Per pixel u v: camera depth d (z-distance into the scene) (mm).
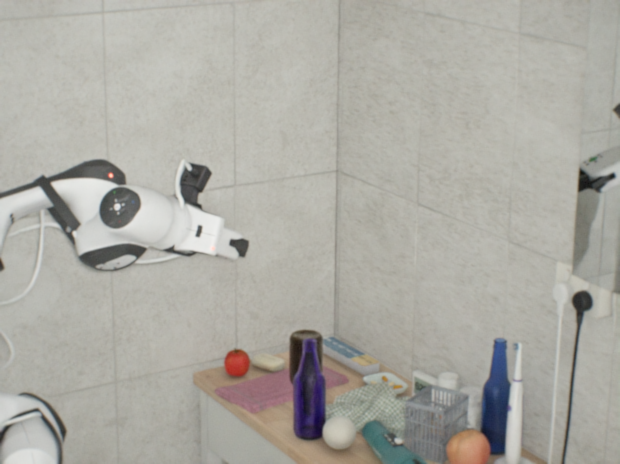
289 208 3126
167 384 3077
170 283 3014
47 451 2219
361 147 3063
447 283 2859
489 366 2777
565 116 2472
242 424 2909
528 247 2615
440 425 2808
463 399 2673
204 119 2952
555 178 2520
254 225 3089
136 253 2230
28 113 2741
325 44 3063
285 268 3163
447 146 2789
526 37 2532
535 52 2516
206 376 3039
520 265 2644
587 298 2424
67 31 2740
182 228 2246
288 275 3172
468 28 2674
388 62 2924
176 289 3026
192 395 3119
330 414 2838
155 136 2902
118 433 3044
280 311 3187
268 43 2987
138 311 2990
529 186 2586
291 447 2711
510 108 2601
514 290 2671
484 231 2728
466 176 2749
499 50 2603
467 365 2841
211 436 3051
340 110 3116
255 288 3134
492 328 2750
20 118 2735
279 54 3008
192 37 2887
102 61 2795
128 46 2816
